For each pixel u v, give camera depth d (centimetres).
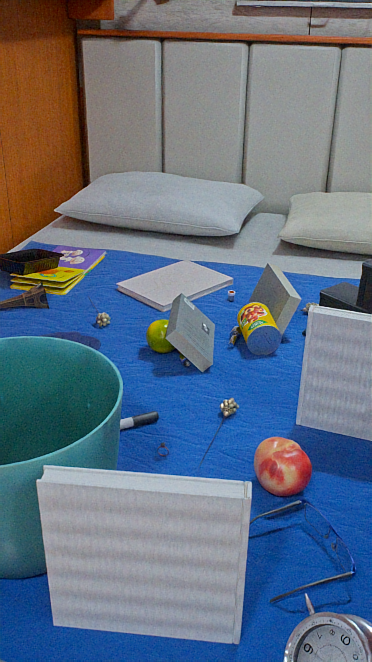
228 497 67.2
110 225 211.3
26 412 100.1
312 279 177.2
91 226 216.4
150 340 136.1
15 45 194.2
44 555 80.4
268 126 222.6
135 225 206.4
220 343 144.3
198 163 235.1
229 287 171.8
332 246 190.7
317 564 88.8
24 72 201.3
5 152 197.1
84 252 190.2
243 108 223.4
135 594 75.5
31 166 213.6
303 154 223.6
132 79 228.0
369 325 104.3
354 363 108.2
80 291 168.1
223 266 184.7
